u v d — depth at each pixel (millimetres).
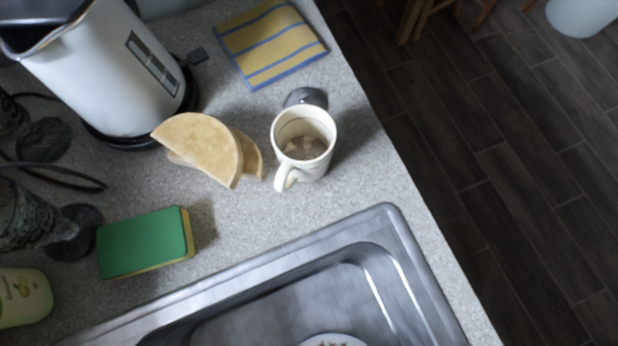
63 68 326
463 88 1562
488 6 1513
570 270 1279
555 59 1619
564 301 1240
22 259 431
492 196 1381
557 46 1646
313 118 430
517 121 1502
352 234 440
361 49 1640
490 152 1449
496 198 1378
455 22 1699
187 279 423
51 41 298
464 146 1459
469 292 417
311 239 436
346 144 488
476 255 1298
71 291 418
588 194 1383
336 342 533
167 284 421
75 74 337
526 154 1446
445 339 397
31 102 513
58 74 331
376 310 565
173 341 490
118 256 399
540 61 1615
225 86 522
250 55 532
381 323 558
